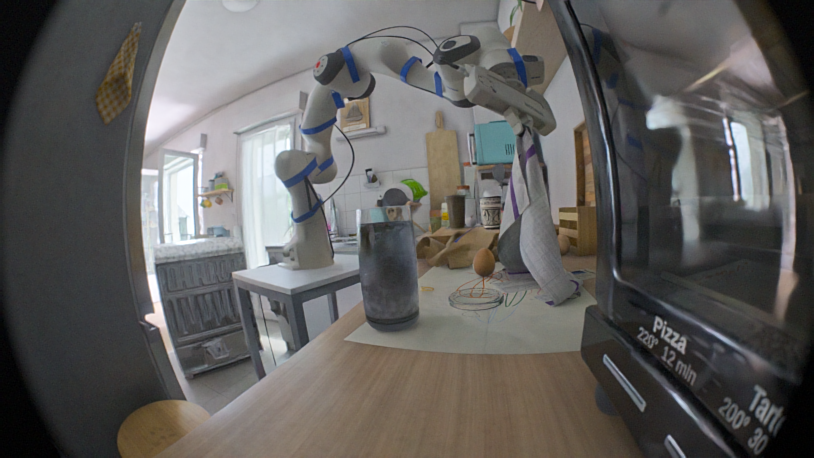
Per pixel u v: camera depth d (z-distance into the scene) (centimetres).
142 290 43.3
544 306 30.0
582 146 77.1
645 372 6.7
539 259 31.3
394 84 213.1
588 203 75.1
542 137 127.4
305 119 75.5
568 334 21.6
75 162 21.6
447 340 24.8
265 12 131.3
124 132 36.7
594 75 10.3
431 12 163.9
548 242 31.3
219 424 10.6
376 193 220.4
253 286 65.8
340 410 14.5
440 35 196.8
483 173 147.5
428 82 61.9
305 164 75.8
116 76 25.7
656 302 6.9
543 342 21.3
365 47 60.1
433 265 63.9
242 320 73.8
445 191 203.0
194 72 169.6
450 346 23.5
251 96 249.0
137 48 30.8
